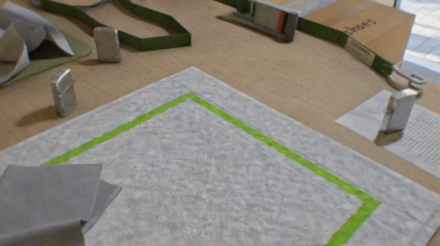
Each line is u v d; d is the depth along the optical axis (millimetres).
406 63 2844
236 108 591
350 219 433
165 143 525
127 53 725
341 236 416
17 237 386
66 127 547
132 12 862
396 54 1980
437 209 447
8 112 577
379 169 496
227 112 583
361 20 1872
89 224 413
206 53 733
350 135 553
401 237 417
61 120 565
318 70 692
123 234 412
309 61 716
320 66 703
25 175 471
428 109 606
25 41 661
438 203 454
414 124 575
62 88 553
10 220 418
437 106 613
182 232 415
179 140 530
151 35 785
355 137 550
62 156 502
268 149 520
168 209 438
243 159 504
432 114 596
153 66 691
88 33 785
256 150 518
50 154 504
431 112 599
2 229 409
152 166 491
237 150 517
